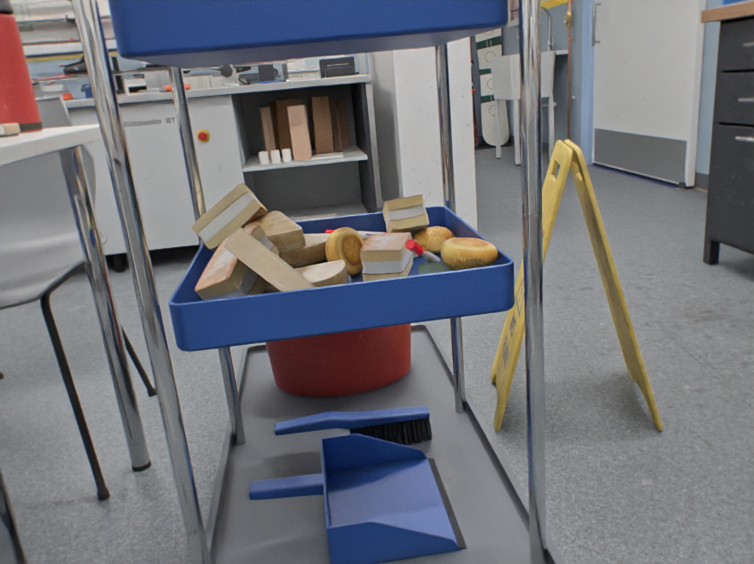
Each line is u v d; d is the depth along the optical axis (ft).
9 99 3.651
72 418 5.536
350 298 2.416
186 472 2.450
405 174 9.967
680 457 4.257
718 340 5.900
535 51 2.161
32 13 19.747
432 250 3.312
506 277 2.475
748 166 6.950
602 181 13.962
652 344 5.936
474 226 10.352
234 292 2.481
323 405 4.362
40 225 5.119
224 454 3.761
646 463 4.225
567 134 16.866
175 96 3.348
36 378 6.425
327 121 10.719
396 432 3.797
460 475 3.475
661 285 7.416
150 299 2.240
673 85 12.400
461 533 3.041
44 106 4.995
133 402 4.524
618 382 5.300
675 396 5.010
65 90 10.569
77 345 7.203
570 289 7.552
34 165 5.075
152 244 9.948
